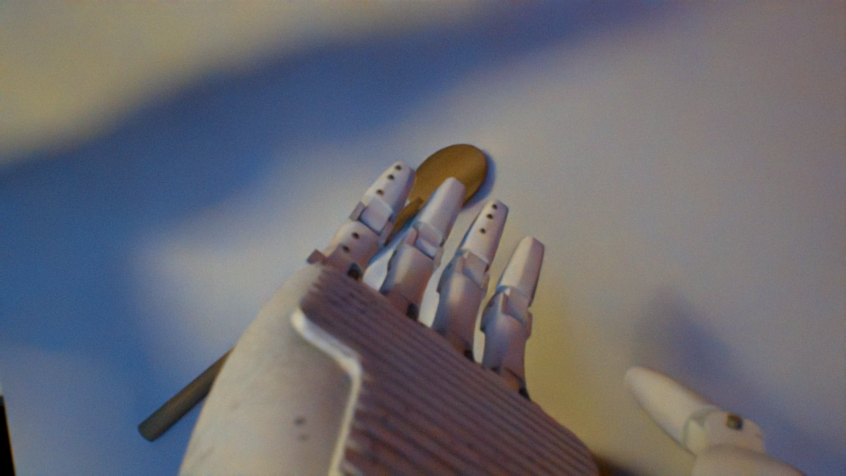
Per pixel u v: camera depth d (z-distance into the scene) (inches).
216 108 16.78
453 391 3.58
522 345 6.46
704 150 15.87
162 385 14.55
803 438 13.68
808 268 14.83
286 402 2.63
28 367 14.80
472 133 16.26
